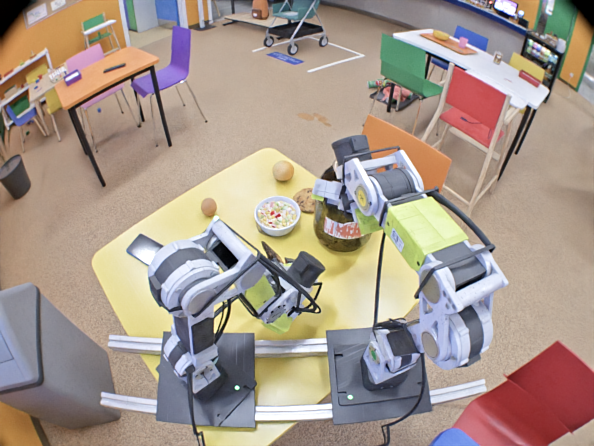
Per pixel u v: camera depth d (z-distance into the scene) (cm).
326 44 361.7
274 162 106.8
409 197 38.6
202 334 44.3
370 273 82.5
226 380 61.6
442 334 32.0
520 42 324.9
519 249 181.0
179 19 422.4
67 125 268.9
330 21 451.1
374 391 60.7
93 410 99.9
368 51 361.5
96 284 161.2
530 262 175.1
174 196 200.8
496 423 82.5
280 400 63.8
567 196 217.0
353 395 60.3
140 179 211.1
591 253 180.4
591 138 300.7
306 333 73.0
